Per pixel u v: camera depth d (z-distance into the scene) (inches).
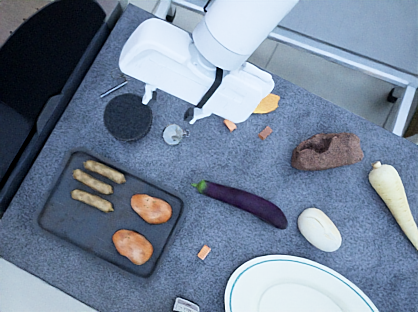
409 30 38.90
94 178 35.40
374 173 34.63
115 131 34.21
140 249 34.12
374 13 39.15
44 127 35.78
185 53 20.07
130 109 34.48
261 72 21.74
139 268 35.11
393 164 36.47
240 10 17.52
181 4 68.10
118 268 34.50
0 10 26.54
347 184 36.22
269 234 35.59
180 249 35.41
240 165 36.47
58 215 35.76
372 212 35.86
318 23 39.00
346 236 35.56
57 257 35.32
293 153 35.31
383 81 74.40
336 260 35.27
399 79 65.95
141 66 20.80
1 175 34.17
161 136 36.85
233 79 21.37
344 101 73.86
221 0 18.13
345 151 34.32
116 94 37.42
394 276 35.07
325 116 37.11
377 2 39.31
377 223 35.72
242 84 21.63
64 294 34.73
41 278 35.09
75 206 35.88
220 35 18.57
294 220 35.76
